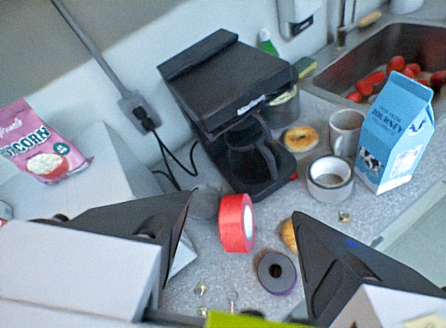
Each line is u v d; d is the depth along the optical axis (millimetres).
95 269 56
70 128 642
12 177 575
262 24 771
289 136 677
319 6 734
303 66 867
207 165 761
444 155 534
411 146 422
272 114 713
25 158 433
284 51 880
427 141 425
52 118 607
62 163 464
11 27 480
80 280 53
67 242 61
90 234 64
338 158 548
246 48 477
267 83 400
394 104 395
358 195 542
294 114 730
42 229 63
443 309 63
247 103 406
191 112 429
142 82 674
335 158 550
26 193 509
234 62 457
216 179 712
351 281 70
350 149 591
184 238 552
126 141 749
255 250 541
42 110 586
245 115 428
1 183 628
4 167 611
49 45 526
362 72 994
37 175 467
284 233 514
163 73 505
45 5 488
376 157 466
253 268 518
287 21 762
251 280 505
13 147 411
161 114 760
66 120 626
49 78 558
